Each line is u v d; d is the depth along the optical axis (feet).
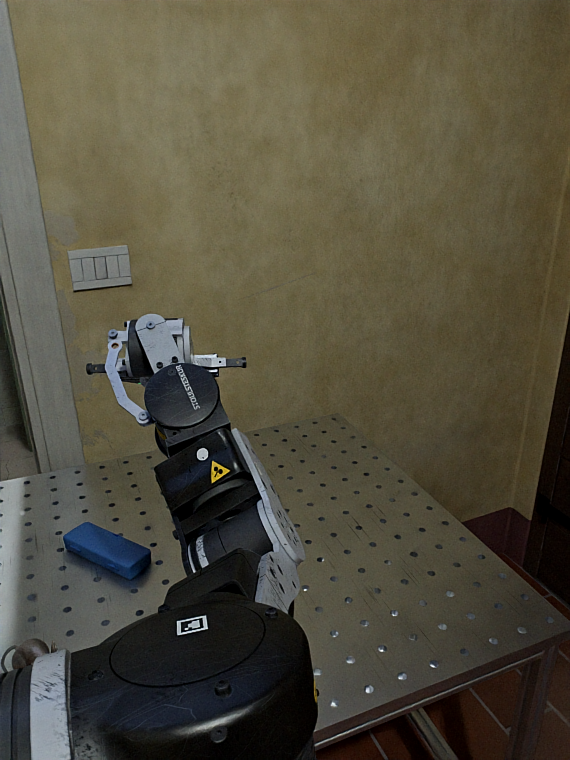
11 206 3.641
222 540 1.548
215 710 0.734
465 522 6.547
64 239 3.874
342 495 3.918
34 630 2.922
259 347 4.740
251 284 4.517
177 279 4.272
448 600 3.061
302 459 4.335
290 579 1.405
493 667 2.753
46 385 4.120
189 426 1.649
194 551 1.559
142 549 3.325
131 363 1.840
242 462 1.618
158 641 0.885
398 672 2.672
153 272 4.186
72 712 0.755
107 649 0.887
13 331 3.956
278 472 4.182
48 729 0.730
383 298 5.043
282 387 4.963
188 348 1.868
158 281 4.223
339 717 2.477
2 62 3.364
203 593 1.129
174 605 1.157
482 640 2.826
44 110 3.574
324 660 2.736
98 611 3.028
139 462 4.330
